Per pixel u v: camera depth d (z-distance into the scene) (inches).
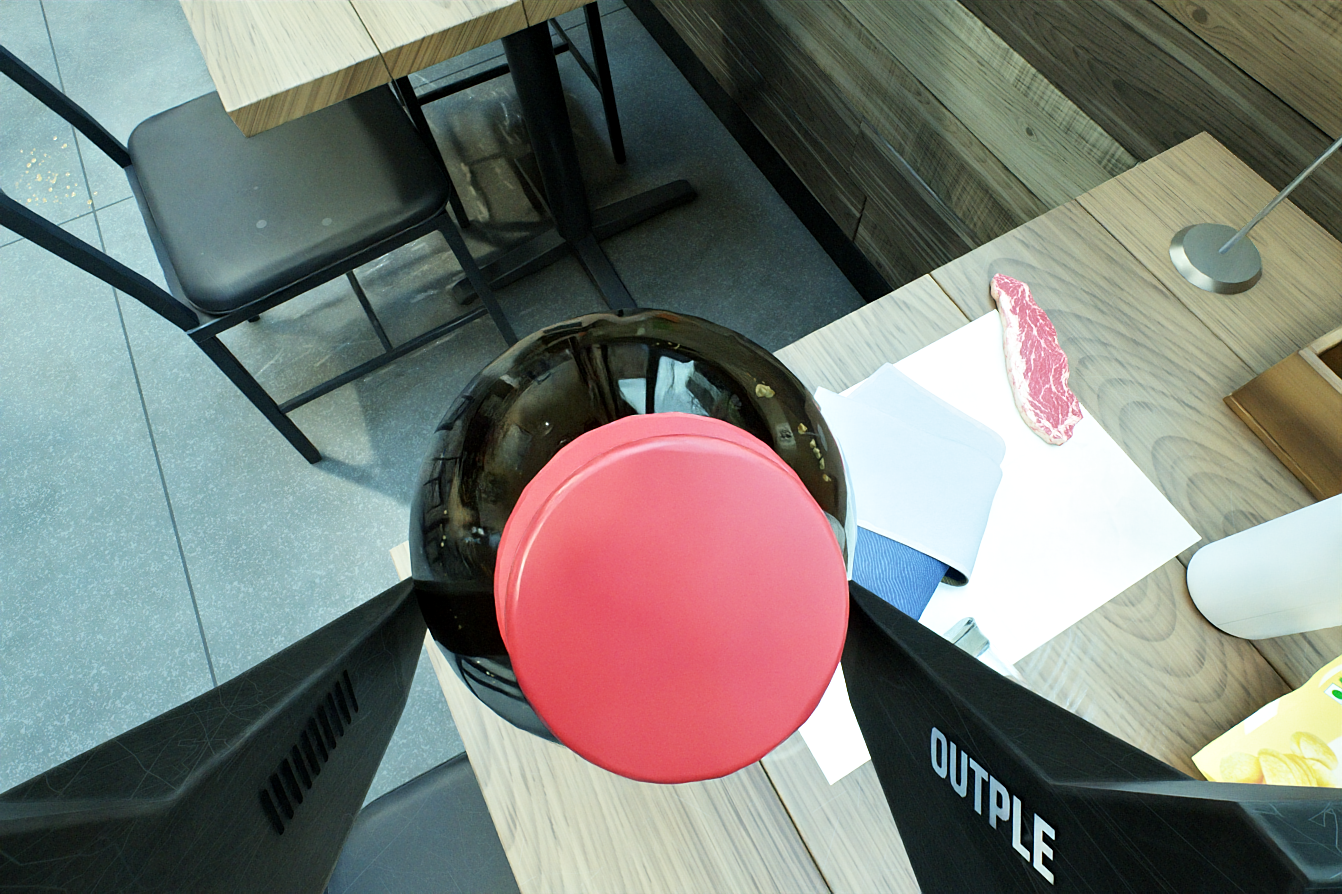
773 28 49.69
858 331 20.58
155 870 2.44
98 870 2.21
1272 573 14.60
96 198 62.23
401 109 41.71
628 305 54.47
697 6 58.18
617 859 15.11
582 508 2.30
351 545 48.51
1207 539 17.80
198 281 35.97
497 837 25.25
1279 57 23.34
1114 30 27.97
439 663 16.88
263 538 48.83
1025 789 2.89
